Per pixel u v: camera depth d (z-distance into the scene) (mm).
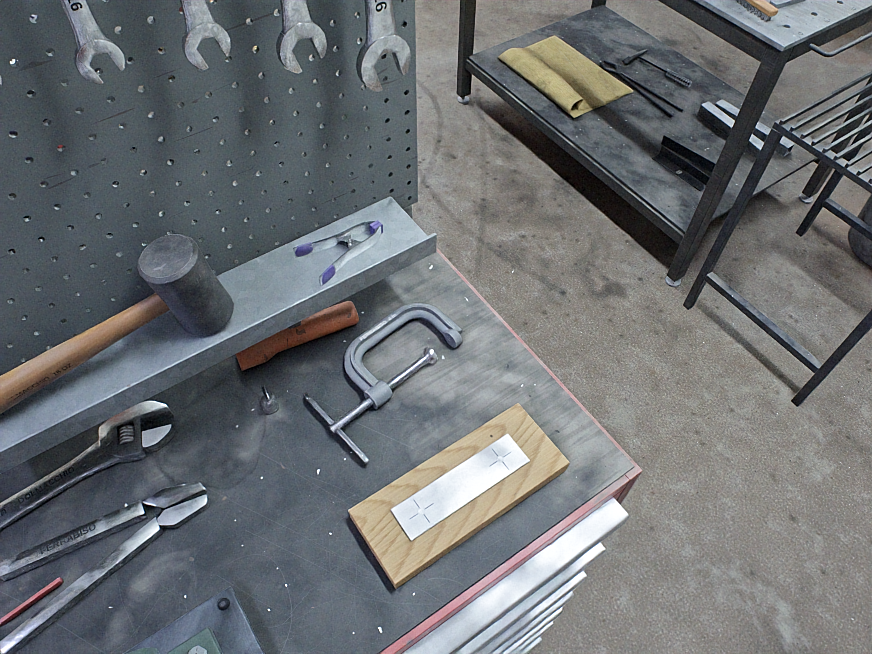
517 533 676
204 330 665
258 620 624
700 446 1831
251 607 630
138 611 627
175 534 671
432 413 756
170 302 624
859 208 2396
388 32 583
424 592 641
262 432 739
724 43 3023
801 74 2888
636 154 2230
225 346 663
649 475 1780
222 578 646
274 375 783
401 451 728
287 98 624
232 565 653
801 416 1890
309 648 610
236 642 600
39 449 608
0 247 558
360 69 592
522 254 2242
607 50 2596
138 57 518
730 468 1794
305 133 665
